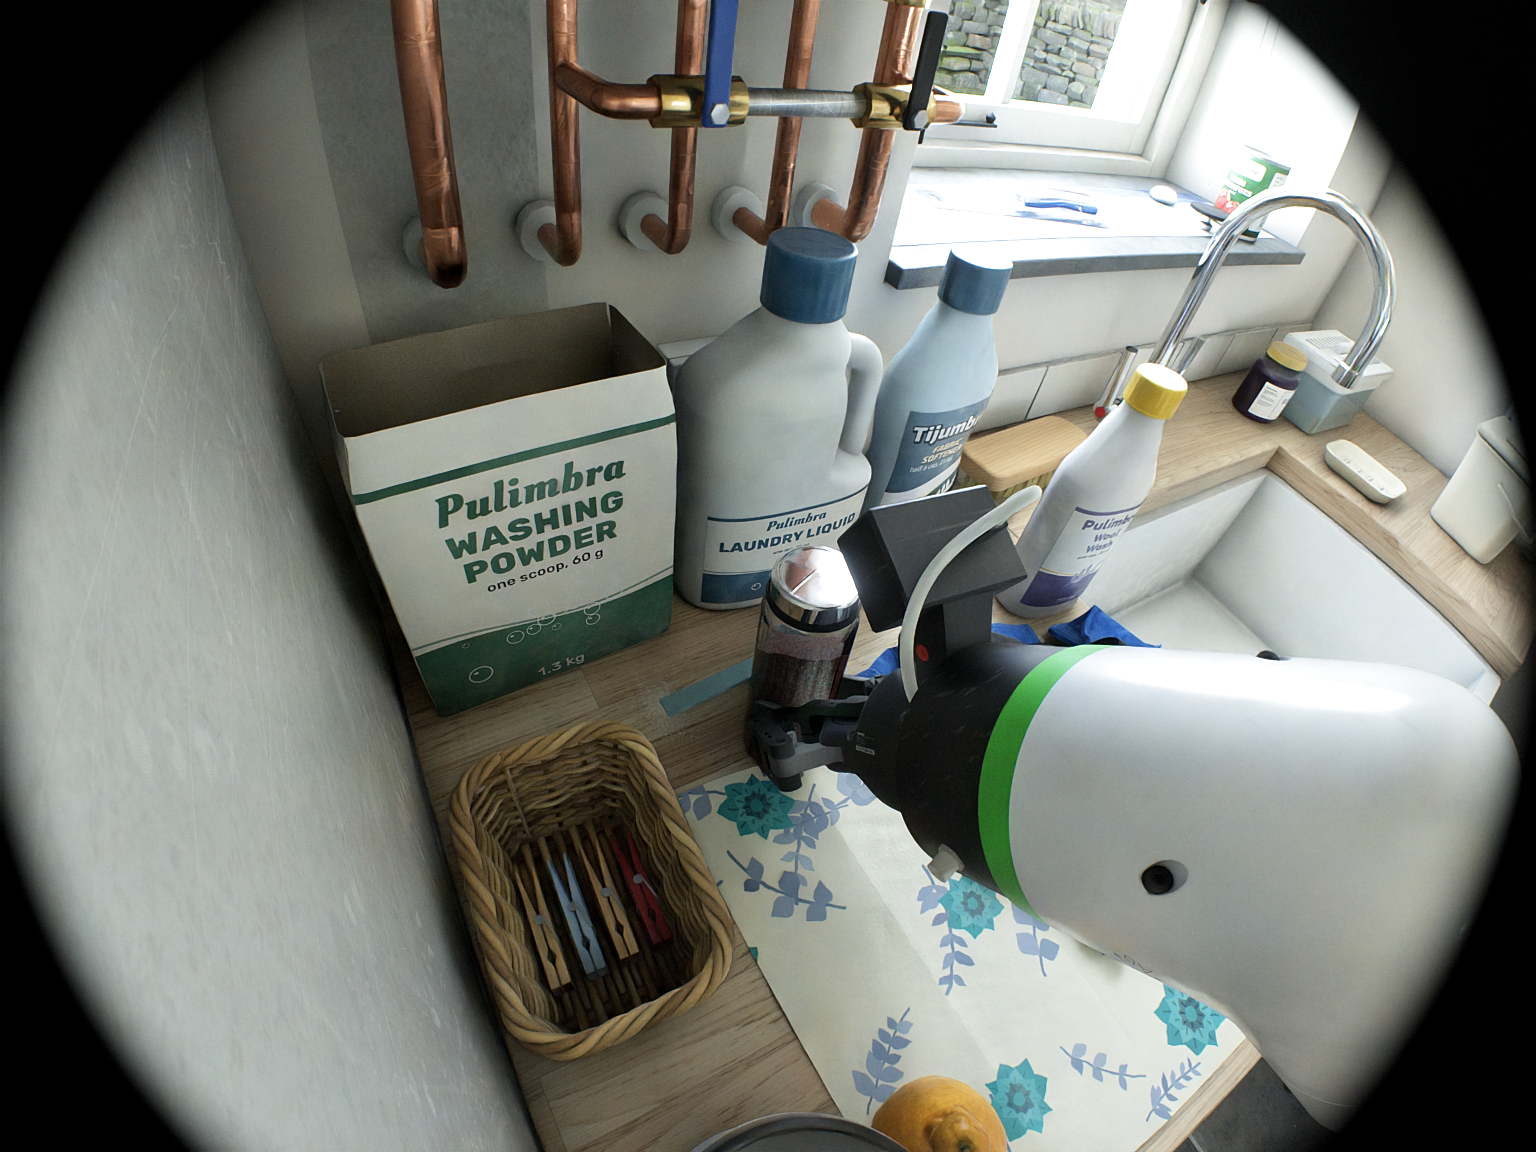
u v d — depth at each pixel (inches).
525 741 18.90
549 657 19.65
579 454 15.24
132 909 3.09
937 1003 15.51
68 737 3.02
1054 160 35.68
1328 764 5.35
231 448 8.43
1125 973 16.42
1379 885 4.65
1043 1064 14.85
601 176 16.41
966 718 9.57
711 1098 13.82
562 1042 11.29
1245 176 31.33
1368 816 4.86
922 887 17.42
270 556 9.04
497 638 17.90
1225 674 7.00
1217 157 37.26
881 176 17.14
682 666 21.24
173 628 4.95
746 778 18.94
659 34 14.56
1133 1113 14.18
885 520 10.81
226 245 11.25
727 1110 13.70
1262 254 32.57
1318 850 5.10
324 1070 4.74
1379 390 40.79
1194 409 37.36
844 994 15.52
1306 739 5.65
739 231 18.79
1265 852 5.50
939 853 9.94
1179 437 34.87
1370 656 34.33
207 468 7.09
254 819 5.40
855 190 17.52
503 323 15.84
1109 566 33.46
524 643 18.61
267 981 4.44
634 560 18.72
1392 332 38.78
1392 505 34.07
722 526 19.84
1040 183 33.44
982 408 22.84
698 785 18.67
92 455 4.17
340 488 18.84
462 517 14.67
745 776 18.97
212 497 7.00
